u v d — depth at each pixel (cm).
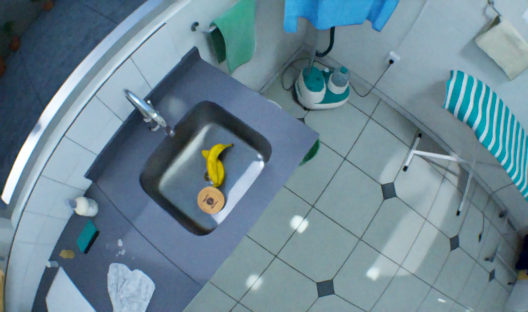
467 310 133.9
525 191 82.1
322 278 150.8
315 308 144.1
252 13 87.0
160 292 68.8
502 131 91.4
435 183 170.5
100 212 75.9
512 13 56.4
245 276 150.8
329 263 153.9
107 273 69.3
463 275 145.9
